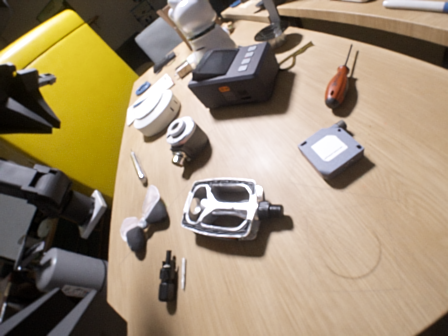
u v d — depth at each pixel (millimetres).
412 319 86
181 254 220
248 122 302
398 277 107
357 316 106
